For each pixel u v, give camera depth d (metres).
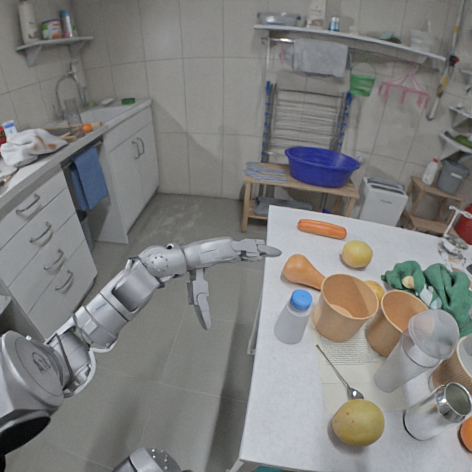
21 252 1.075
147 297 0.377
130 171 1.906
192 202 2.457
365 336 0.510
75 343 0.353
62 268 1.375
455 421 0.283
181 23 1.474
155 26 1.520
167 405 1.240
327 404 0.428
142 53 1.691
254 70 1.615
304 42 1.205
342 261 0.666
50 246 1.252
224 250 0.402
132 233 2.181
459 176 1.407
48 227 1.161
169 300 1.677
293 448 0.386
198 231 2.140
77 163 1.304
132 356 1.429
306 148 1.767
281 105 1.674
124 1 1.405
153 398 1.267
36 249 1.162
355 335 0.514
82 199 1.492
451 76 1.137
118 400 1.267
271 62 1.540
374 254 0.679
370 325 0.499
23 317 1.195
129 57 1.730
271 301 0.592
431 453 0.337
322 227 0.723
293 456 0.378
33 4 1.169
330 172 1.551
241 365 1.354
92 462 1.070
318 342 0.513
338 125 1.669
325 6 1.097
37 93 1.509
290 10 1.242
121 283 0.367
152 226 2.229
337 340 0.504
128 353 1.443
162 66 1.742
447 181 1.509
